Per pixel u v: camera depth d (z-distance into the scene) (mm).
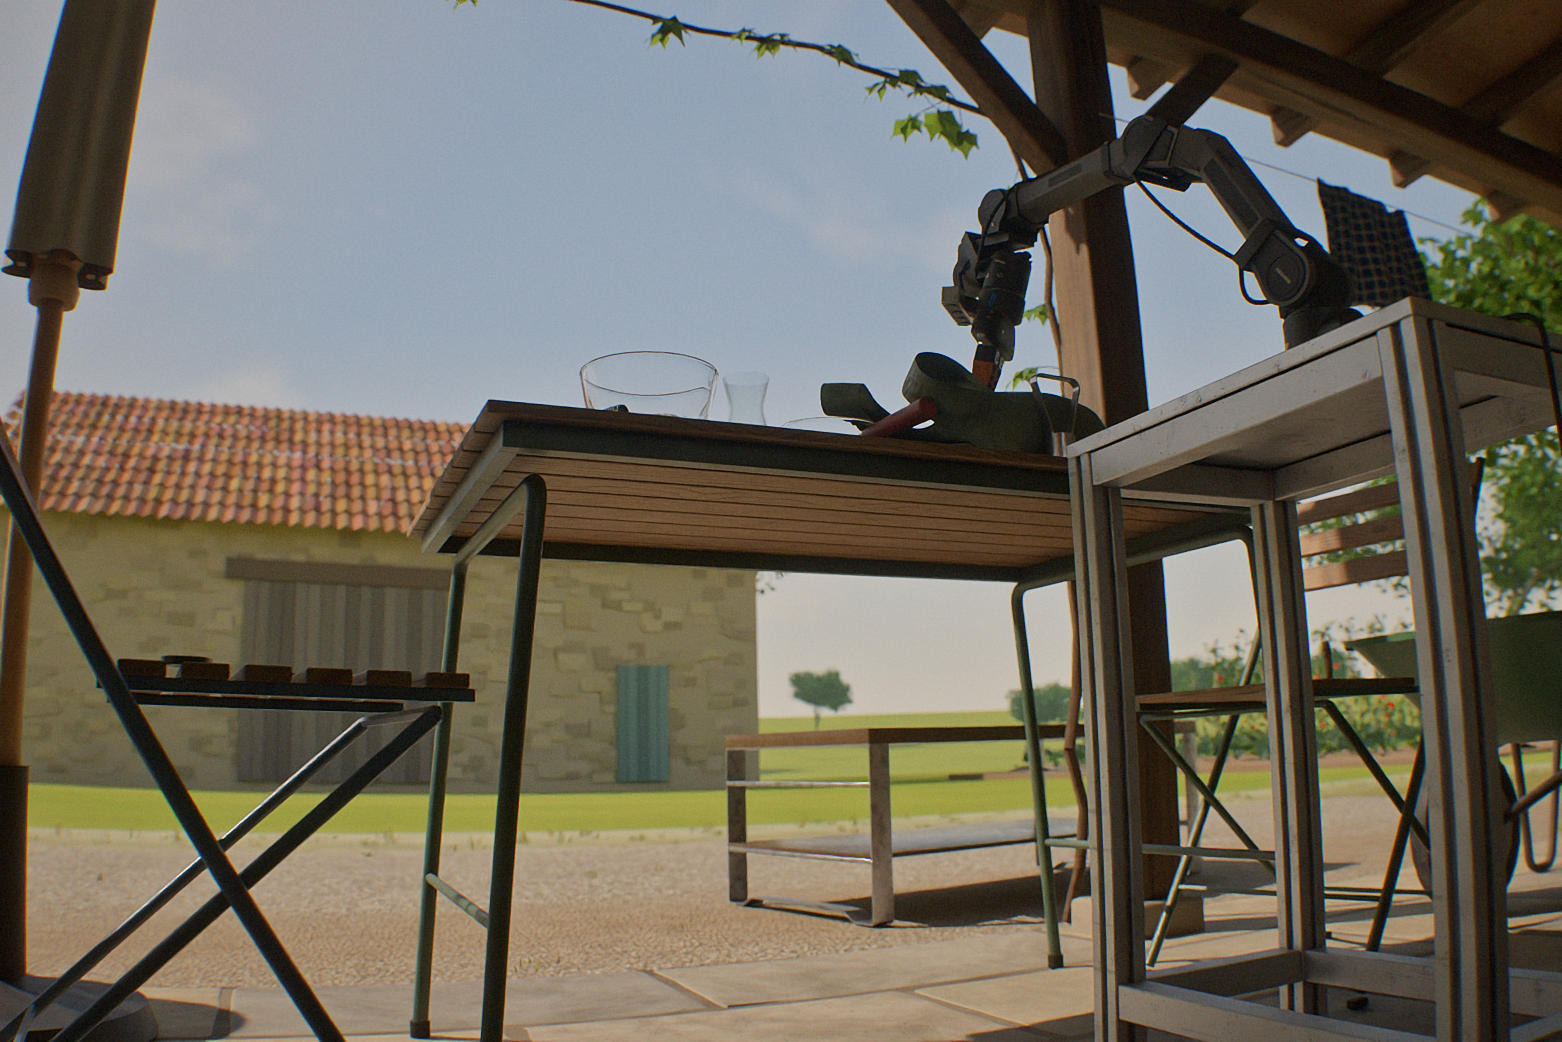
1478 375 859
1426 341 834
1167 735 2314
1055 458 1359
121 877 3236
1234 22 2881
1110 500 1233
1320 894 1240
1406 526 835
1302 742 1279
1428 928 1982
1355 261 2856
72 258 1486
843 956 2155
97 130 1505
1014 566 2084
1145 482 1258
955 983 1862
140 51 1581
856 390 1408
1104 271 2488
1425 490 819
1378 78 3125
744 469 1233
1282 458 1279
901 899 3014
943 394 1371
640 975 1993
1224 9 2906
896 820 6633
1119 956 1130
